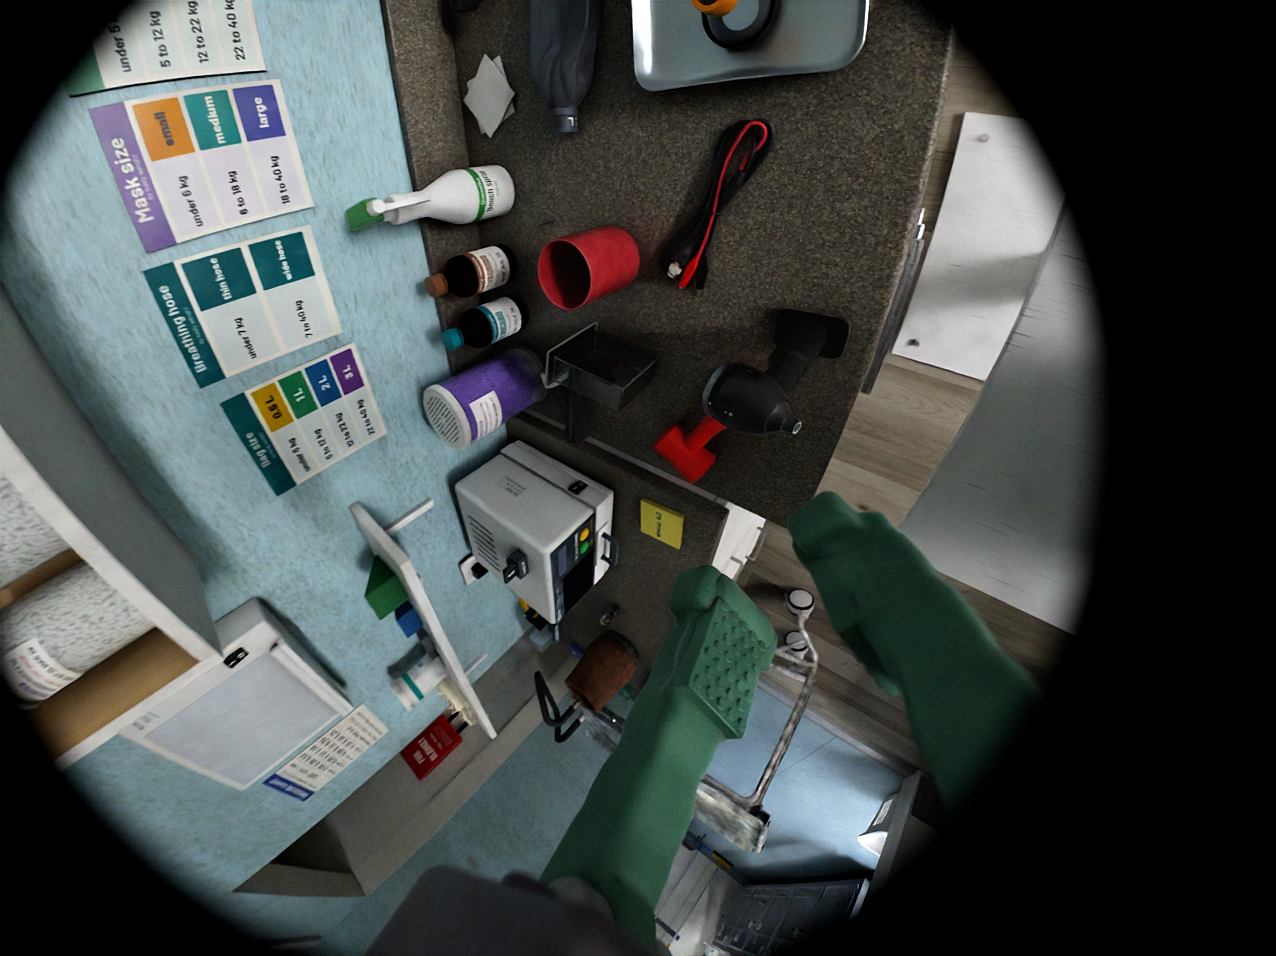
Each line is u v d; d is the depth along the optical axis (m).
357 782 0.977
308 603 0.674
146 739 0.450
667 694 0.089
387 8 0.405
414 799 1.682
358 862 1.453
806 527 0.088
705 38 0.297
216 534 0.517
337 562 0.692
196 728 0.508
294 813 0.830
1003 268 0.702
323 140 0.442
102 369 0.362
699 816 1.201
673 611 0.113
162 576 0.353
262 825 0.760
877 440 1.108
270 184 0.417
